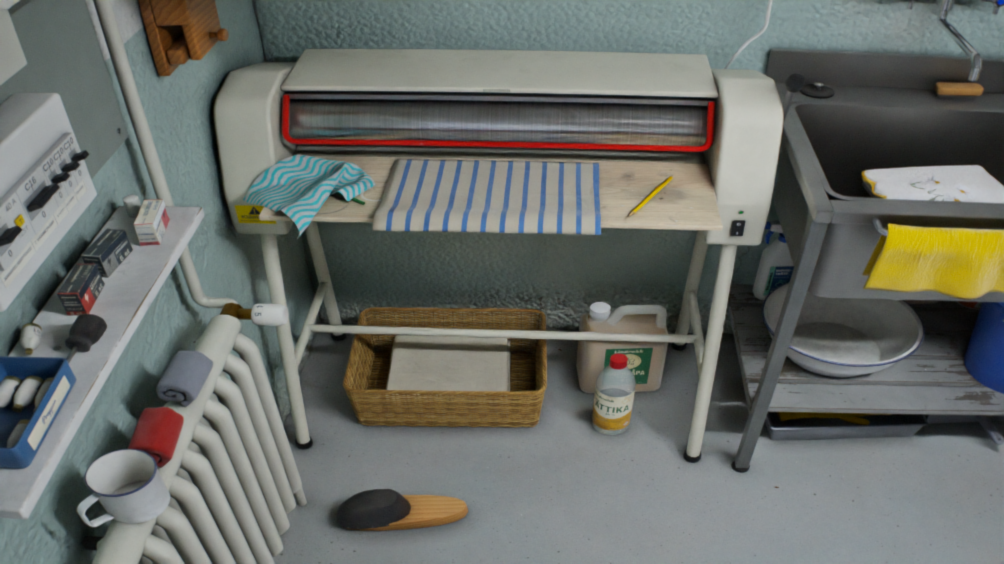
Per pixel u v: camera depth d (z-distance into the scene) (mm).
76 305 1081
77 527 1209
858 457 2119
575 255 2310
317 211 1594
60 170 976
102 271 1149
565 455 2134
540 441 2171
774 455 2128
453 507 1951
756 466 2101
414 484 2063
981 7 1758
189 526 1226
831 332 2142
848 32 1820
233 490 1421
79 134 1138
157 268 1174
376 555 1902
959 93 1831
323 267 2245
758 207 1672
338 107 1693
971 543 1906
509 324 2363
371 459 2124
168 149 1480
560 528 1961
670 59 1766
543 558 1896
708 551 1907
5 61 890
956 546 1901
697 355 2064
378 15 1847
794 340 2119
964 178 1759
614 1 1802
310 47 1908
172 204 1395
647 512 1995
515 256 2321
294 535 1943
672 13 1813
